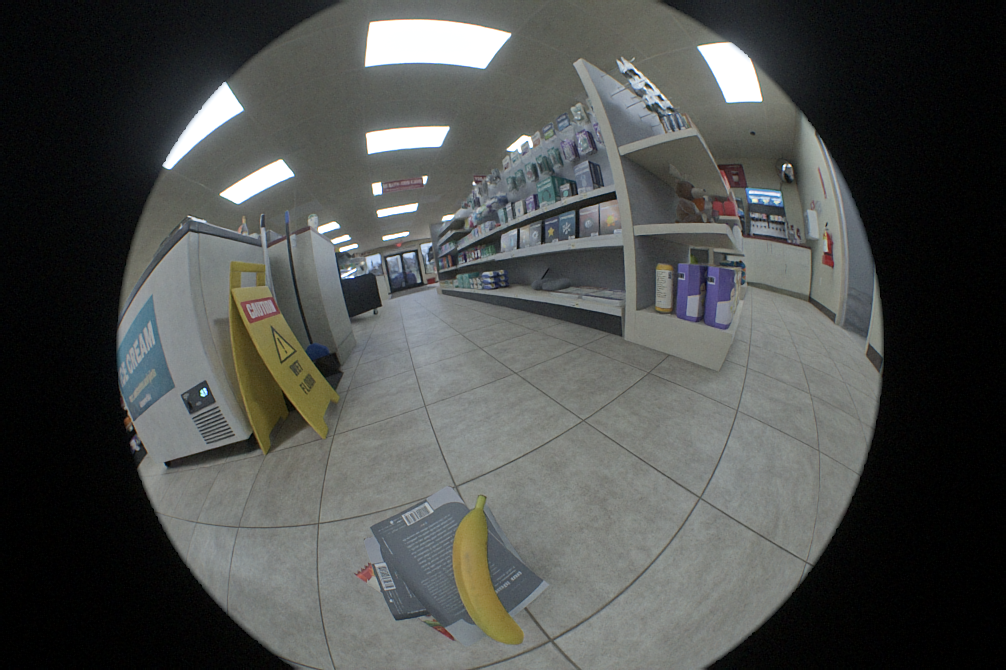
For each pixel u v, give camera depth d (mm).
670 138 327
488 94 1370
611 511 251
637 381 565
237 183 759
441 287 3873
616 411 473
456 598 106
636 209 627
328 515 255
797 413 176
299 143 1021
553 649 65
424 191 4328
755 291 1600
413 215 6087
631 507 245
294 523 208
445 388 708
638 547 177
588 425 452
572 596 138
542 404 558
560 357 801
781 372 329
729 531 114
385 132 1677
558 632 90
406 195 4260
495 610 87
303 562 137
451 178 3922
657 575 122
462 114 1729
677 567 118
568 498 296
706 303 500
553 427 470
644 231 604
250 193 1150
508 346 983
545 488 325
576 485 317
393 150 2200
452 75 953
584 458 369
